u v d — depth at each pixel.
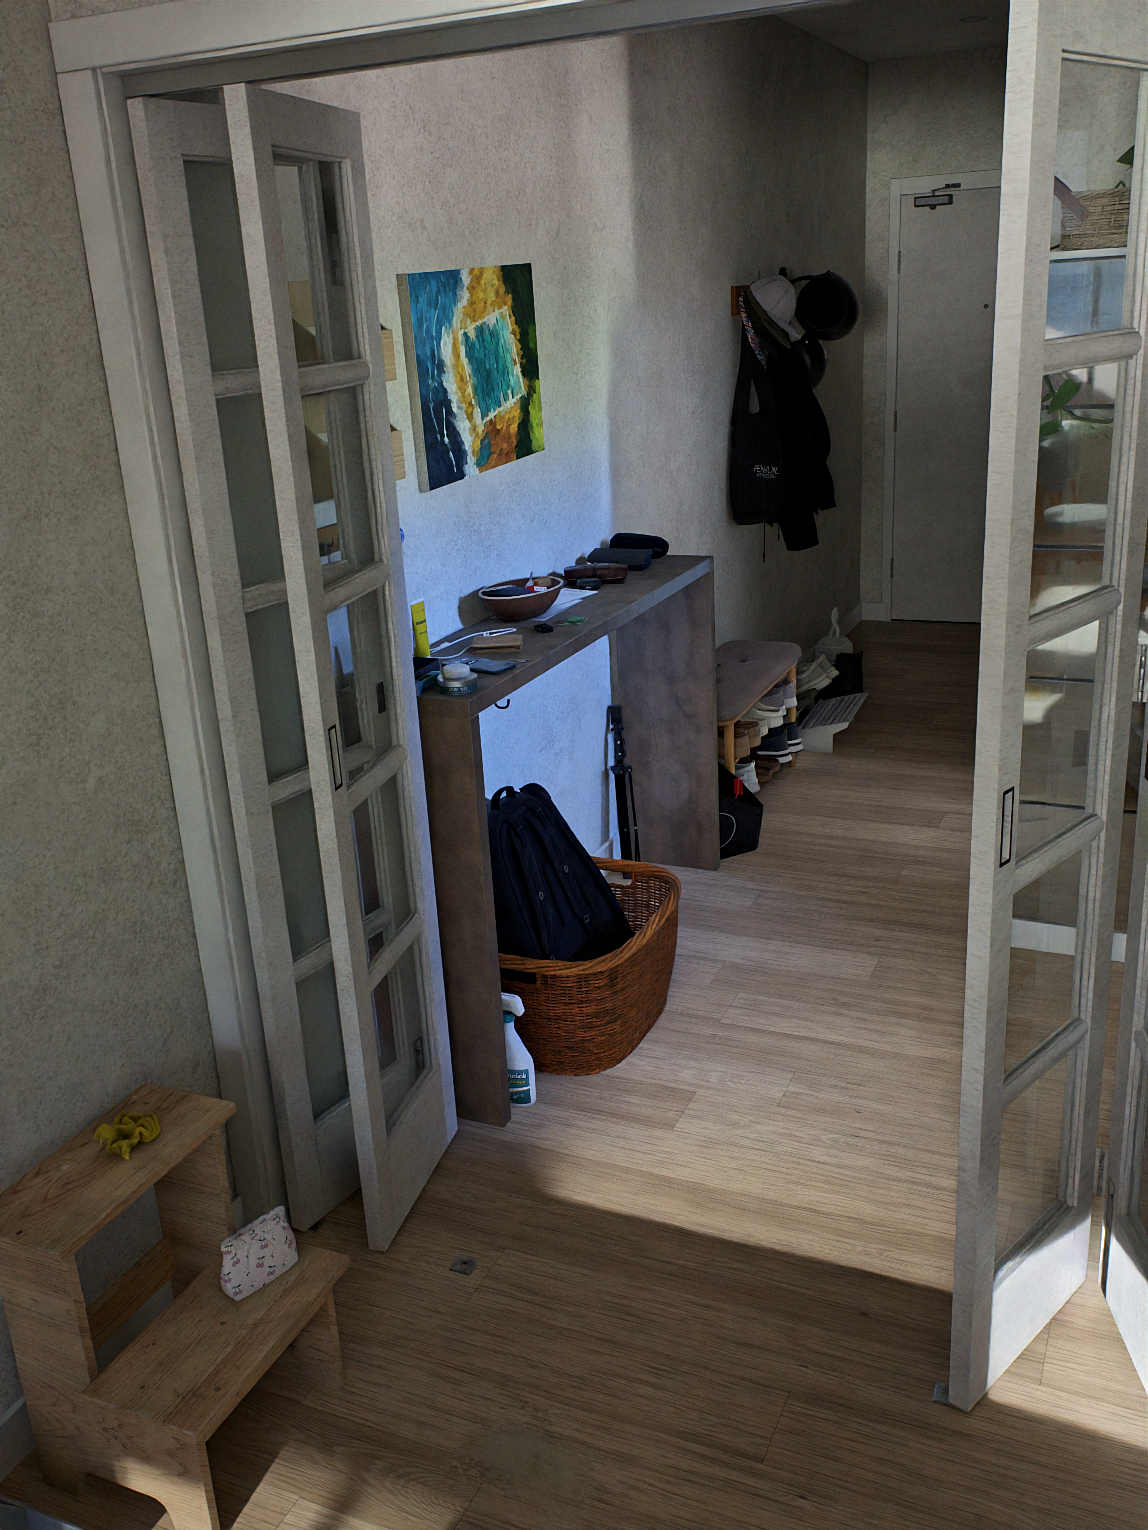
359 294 2.380
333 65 1.922
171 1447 2.001
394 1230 2.671
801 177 5.586
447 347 3.098
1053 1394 2.228
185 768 2.387
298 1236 2.709
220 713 2.367
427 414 3.045
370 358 2.417
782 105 5.273
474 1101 3.030
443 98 3.046
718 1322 2.421
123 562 2.267
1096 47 1.644
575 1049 3.231
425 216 3.020
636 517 4.291
